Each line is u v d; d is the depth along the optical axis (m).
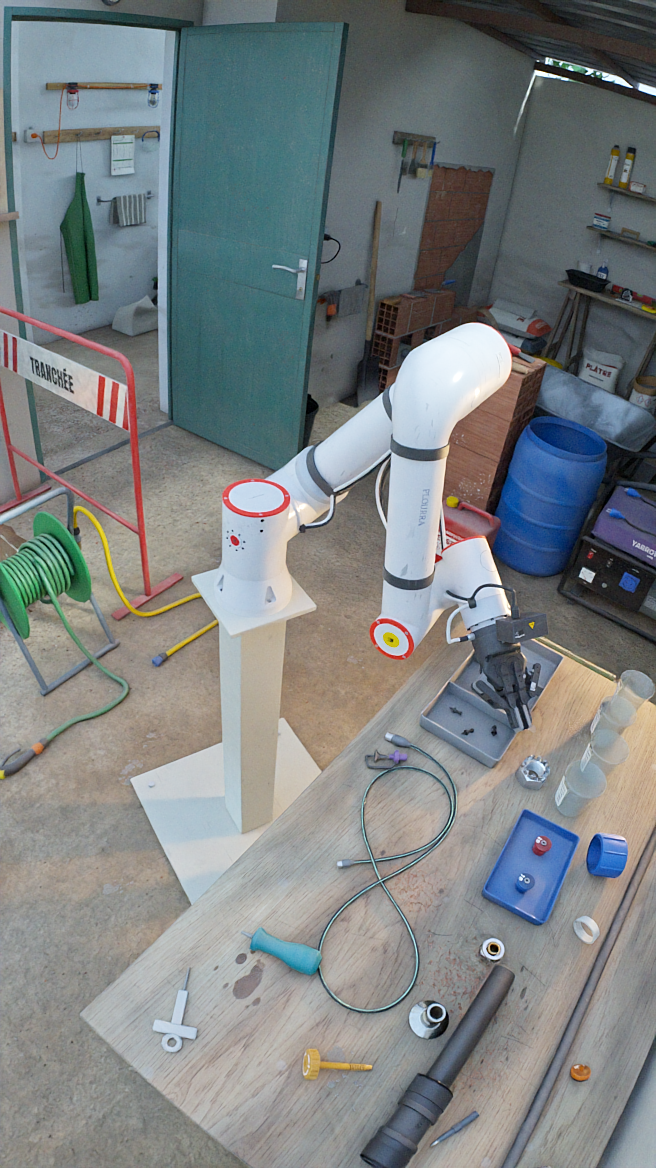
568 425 2.695
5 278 2.237
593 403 3.176
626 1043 0.661
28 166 3.462
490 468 2.718
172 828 1.683
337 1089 0.605
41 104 3.271
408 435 0.823
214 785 1.811
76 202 3.824
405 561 0.936
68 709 1.952
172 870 1.598
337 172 2.895
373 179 3.147
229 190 2.509
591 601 2.723
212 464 3.205
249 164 2.390
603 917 0.803
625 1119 0.604
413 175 3.415
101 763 1.821
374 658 2.310
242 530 1.058
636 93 3.562
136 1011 0.644
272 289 2.661
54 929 1.410
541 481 2.518
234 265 2.704
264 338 2.824
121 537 2.664
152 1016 0.643
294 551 2.733
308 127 2.168
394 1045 0.652
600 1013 0.693
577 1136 0.568
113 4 1.866
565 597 2.722
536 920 0.778
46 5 1.692
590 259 4.462
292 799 1.811
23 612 1.812
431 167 3.423
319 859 0.840
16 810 1.647
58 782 1.744
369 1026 0.669
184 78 2.312
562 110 3.966
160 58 3.731
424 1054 0.646
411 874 0.836
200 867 1.606
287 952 0.705
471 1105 0.599
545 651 1.187
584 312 4.612
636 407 3.072
